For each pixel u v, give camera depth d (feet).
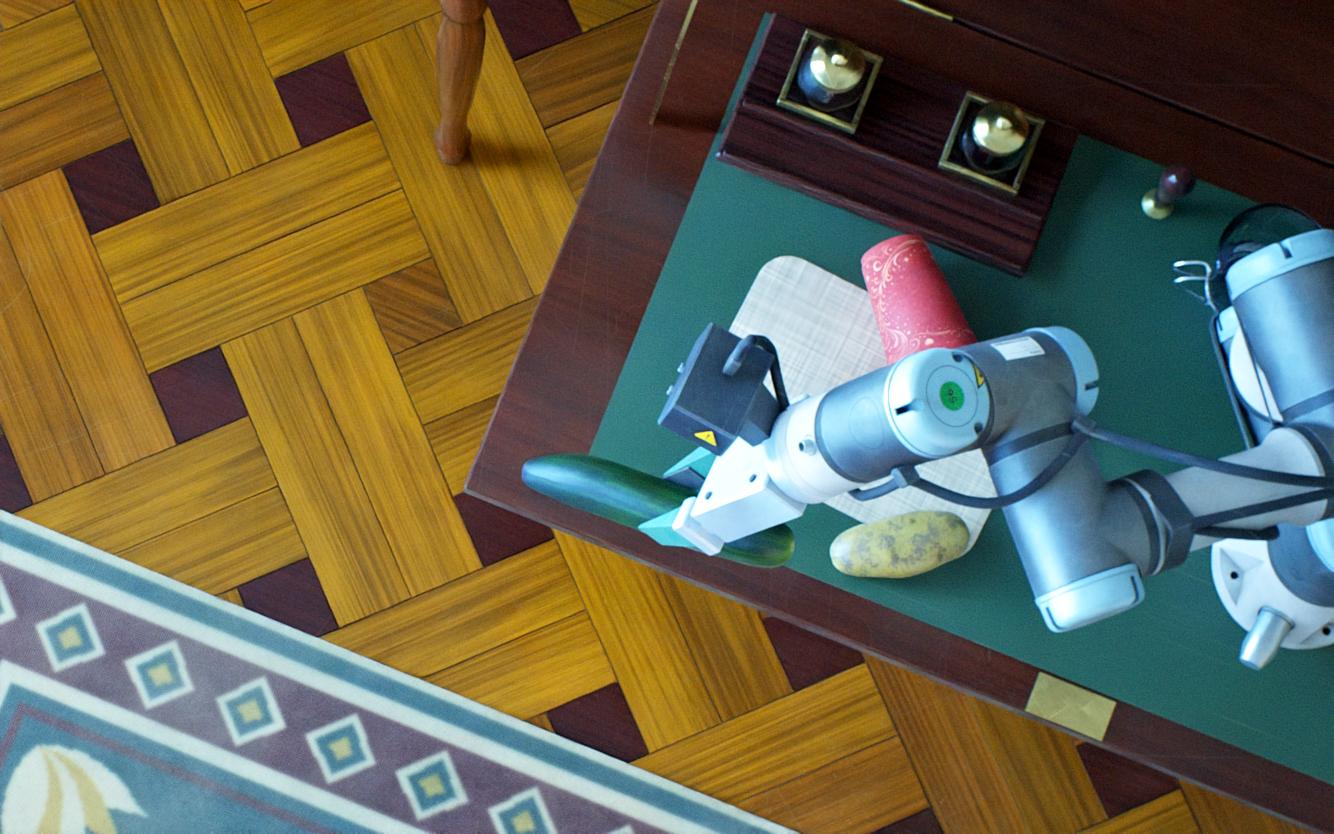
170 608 10.528
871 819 10.423
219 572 10.570
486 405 10.656
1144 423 8.105
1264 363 6.814
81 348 10.697
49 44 10.870
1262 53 8.263
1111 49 8.268
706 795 10.440
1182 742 7.975
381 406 10.658
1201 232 8.184
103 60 10.859
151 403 10.665
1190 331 8.142
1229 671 8.001
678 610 10.539
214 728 10.463
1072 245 8.181
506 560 10.570
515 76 10.840
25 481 10.624
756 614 10.535
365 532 10.589
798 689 10.494
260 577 10.586
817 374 8.123
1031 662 8.008
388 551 10.578
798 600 8.040
